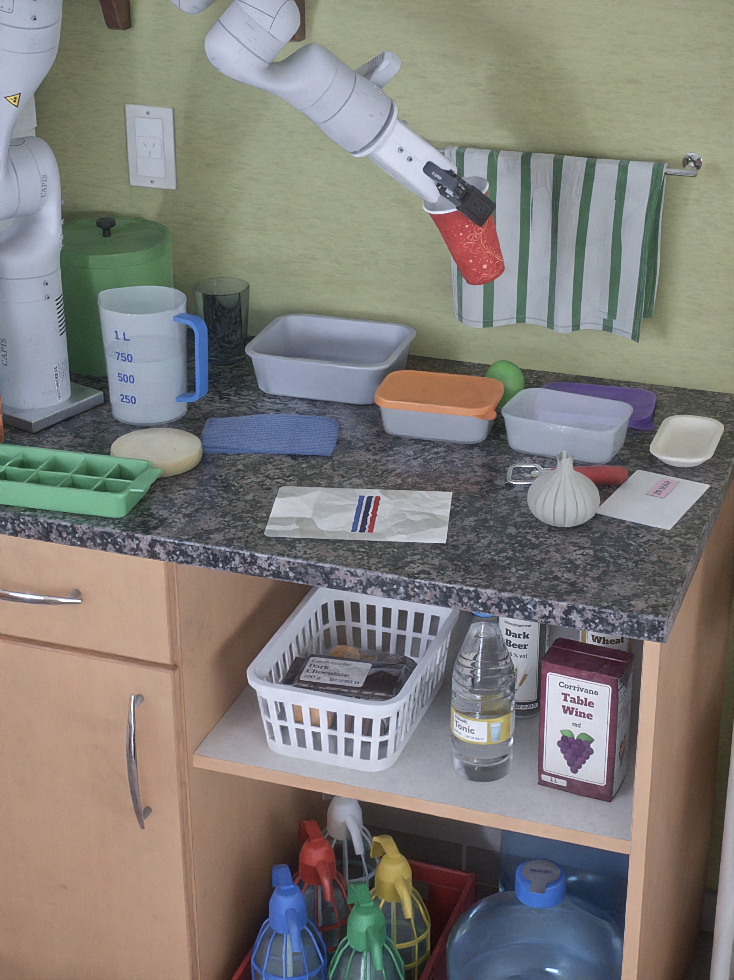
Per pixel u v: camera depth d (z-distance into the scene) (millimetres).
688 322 2341
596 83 2254
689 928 2557
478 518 2031
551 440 2225
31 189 2169
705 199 2268
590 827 2058
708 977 2616
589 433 2244
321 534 1994
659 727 1982
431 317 2461
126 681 2145
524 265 2331
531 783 2137
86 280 2370
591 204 2263
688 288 2322
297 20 1886
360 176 2412
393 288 2463
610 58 2236
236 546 1972
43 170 2174
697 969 2632
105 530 2014
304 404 2335
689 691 2187
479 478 2127
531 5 2242
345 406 2328
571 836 2058
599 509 2046
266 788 2470
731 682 2535
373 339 2442
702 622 2215
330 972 2359
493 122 2320
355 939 2290
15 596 2102
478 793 2120
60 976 2390
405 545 1972
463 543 1975
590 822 2066
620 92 2249
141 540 2003
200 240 2533
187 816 2220
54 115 2530
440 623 2328
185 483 2120
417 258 2433
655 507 2050
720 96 2210
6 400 2288
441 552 1956
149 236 2427
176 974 2316
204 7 1920
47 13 2023
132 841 2247
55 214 2203
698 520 2022
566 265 2292
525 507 2055
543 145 2310
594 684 2044
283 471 2148
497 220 2298
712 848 2658
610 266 2288
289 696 2124
